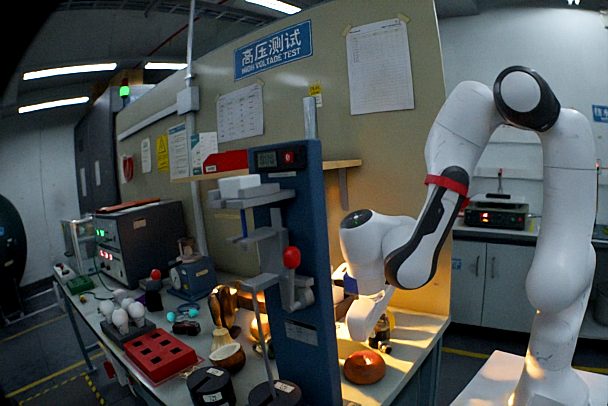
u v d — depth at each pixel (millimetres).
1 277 2271
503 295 2082
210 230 1575
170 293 1325
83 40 2539
